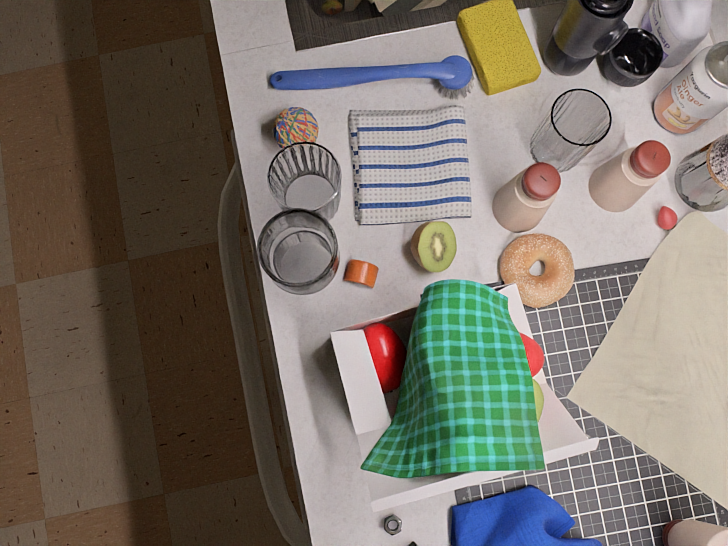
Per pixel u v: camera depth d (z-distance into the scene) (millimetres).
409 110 767
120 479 1562
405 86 774
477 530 659
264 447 808
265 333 1628
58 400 1595
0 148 1715
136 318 1633
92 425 1585
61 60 1762
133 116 1732
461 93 773
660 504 685
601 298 726
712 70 652
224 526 1543
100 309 1637
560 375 710
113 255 1663
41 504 1550
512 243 721
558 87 775
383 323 715
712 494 686
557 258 708
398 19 787
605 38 675
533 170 642
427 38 786
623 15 644
